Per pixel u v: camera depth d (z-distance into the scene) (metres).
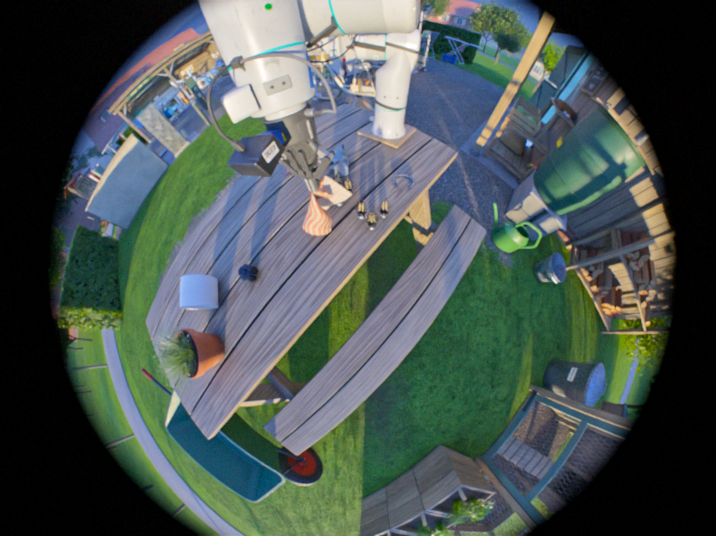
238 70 0.076
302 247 0.486
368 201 0.515
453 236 0.797
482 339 1.064
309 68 0.113
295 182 0.551
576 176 0.513
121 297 1.243
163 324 0.430
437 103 1.863
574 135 0.401
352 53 1.536
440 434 0.881
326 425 0.591
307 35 0.090
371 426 0.937
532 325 1.049
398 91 0.389
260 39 0.054
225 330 0.429
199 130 2.199
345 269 0.464
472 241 0.788
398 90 0.385
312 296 0.449
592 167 0.372
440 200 1.361
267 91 0.108
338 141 0.606
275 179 0.562
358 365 0.668
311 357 1.087
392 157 0.566
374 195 0.521
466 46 2.422
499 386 0.946
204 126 2.218
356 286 1.203
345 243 0.483
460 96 2.007
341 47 1.339
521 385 0.919
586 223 0.849
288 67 0.094
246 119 1.977
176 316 0.440
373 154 0.572
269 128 0.164
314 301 0.446
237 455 0.560
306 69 0.110
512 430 0.718
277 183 0.555
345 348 0.688
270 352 0.412
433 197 1.369
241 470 0.478
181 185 1.674
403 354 0.672
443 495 0.416
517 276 1.167
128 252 1.469
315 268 0.468
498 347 1.035
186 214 1.490
